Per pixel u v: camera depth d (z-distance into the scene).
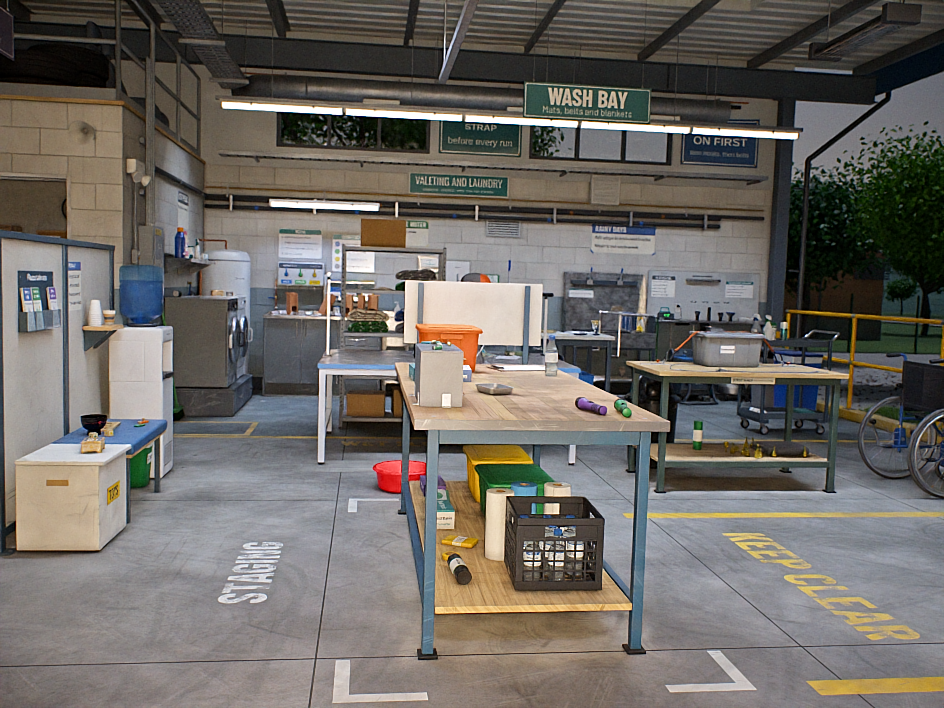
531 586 3.135
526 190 10.156
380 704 2.640
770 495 5.514
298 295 9.929
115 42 6.422
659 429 2.959
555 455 6.606
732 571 3.994
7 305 3.973
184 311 7.872
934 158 16.186
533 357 7.004
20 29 9.209
